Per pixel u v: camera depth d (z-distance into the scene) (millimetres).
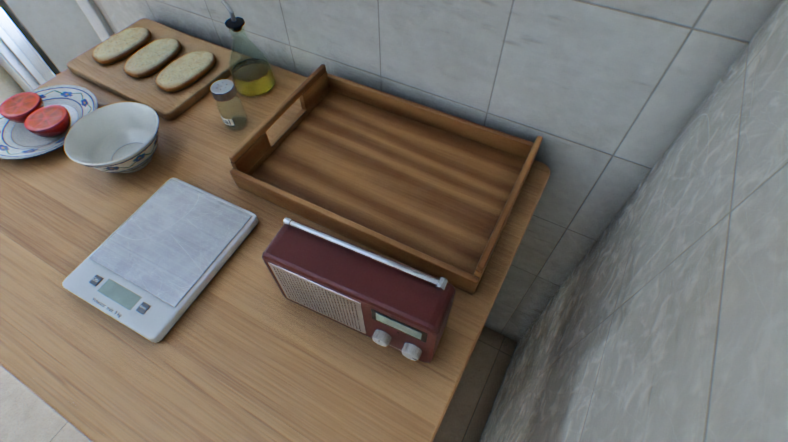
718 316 262
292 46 778
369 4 625
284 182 646
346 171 657
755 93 356
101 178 664
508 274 995
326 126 716
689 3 429
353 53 715
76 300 544
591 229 745
